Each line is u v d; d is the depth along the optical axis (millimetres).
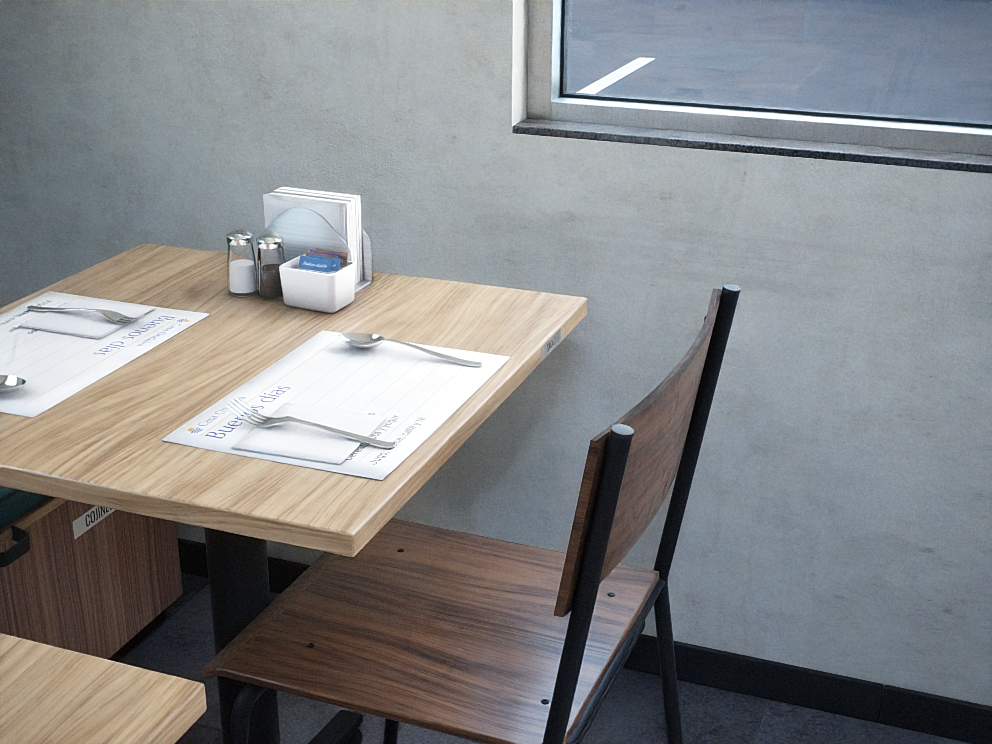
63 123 2349
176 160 2292
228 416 1441
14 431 1405
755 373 2052
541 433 2223
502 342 1652
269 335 1671
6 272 2514
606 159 2018
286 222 1820
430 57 2062
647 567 2240
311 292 1740
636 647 2289
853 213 1914
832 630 2158
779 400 2053
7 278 2518
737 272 2006
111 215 2381
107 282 1862
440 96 2078
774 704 2221
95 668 1012
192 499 1265
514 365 1582
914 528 2047
